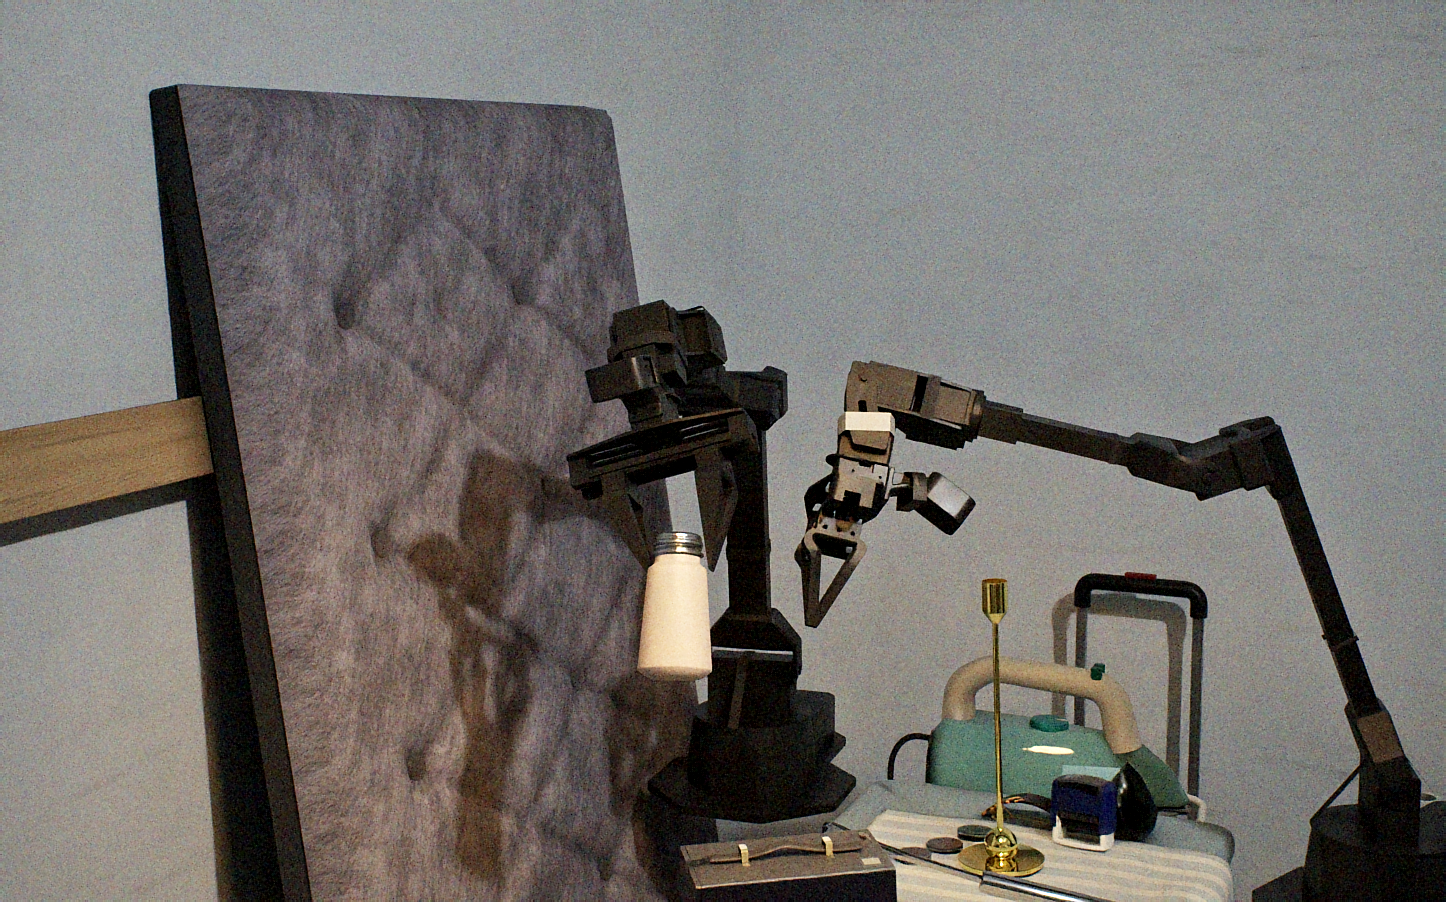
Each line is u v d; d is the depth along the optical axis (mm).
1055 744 1999
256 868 1744
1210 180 2442
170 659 1615
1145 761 1986
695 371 1635
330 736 1581
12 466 1378
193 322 1563
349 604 1598
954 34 2547
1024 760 2000
